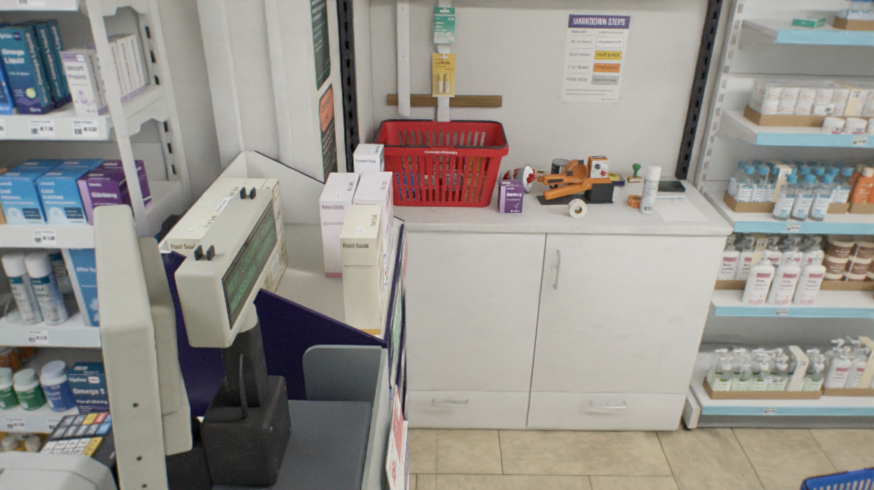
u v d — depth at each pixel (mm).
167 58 1327
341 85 1788
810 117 2020
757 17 2055
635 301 2109
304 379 1084
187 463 851
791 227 2100
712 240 1999
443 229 1971
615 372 2250
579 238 1997
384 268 1205
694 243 2005
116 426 621
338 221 1202
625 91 2208
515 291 2091
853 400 2358
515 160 2330
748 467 2252
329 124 1602
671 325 2154
